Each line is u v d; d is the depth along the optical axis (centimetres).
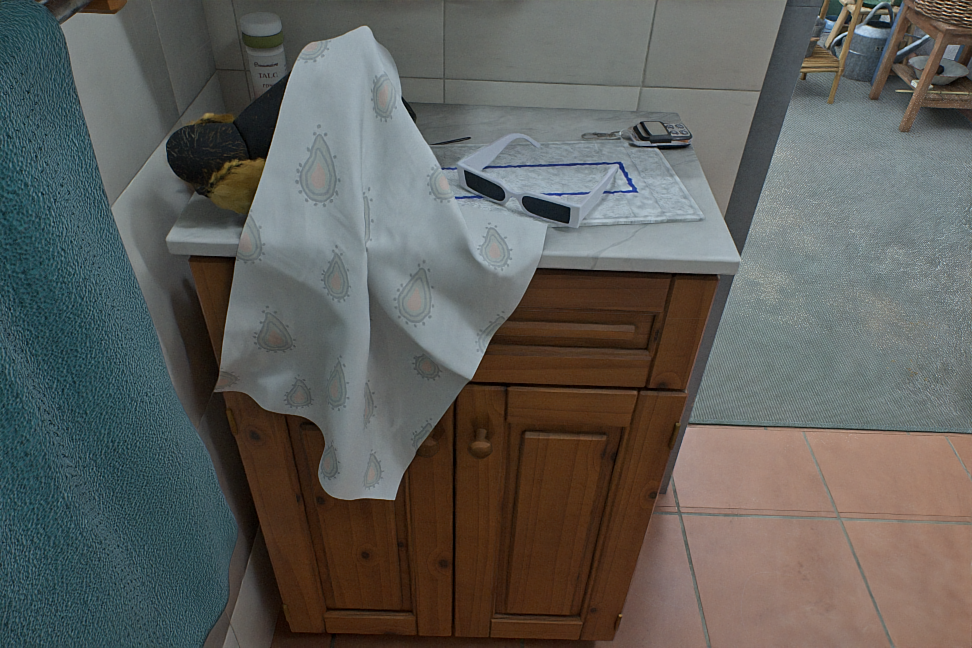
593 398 83.6
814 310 201.8
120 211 68.3
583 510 97.7
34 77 40.4
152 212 74.9
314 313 73.4
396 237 68.7
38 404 41.1
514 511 98.7
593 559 106.2
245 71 91.8
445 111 91.8
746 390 177.0
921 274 216.8
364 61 66.7
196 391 88.2
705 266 69.8
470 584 110.0
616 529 100.3
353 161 66.8
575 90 92.8
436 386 78.4
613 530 100.4
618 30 87.9
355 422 77.6
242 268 70.2
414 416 83.1
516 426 88.3
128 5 68.6
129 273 52.7
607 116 92.4
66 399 46.0
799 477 157.9
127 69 68.8
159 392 56.2
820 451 163.7
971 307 205.4
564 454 90.2
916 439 167.5
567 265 69.9
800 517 150.2
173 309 80.8
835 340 192.4
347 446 78.3
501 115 91.5
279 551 104.7
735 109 94.2
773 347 189.4
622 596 111.7
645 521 99.0
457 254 69.0
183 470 60.2
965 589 139.1
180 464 59.5
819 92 318.8
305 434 88.3
